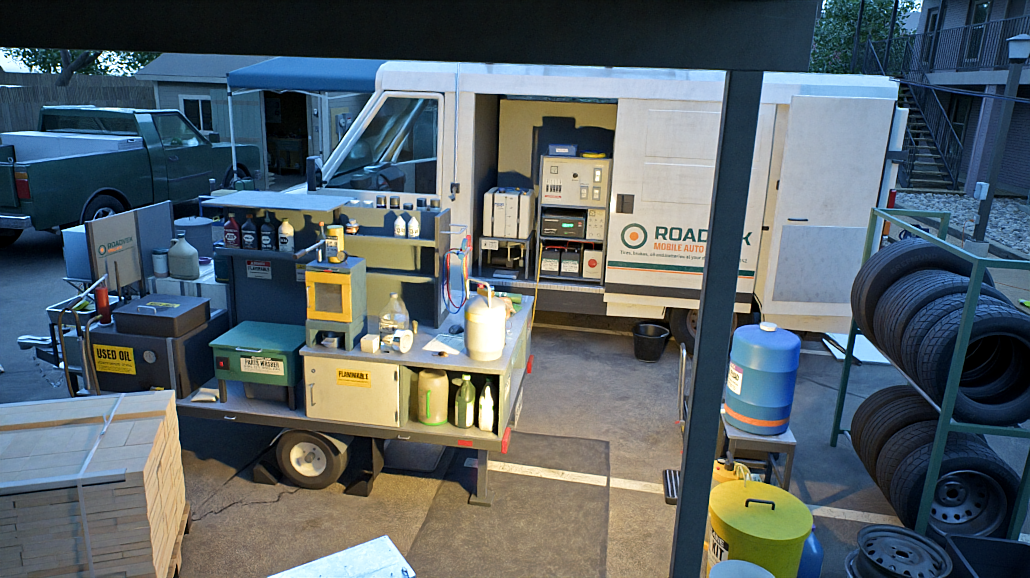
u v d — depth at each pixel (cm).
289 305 442.3
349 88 919.5
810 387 570.9
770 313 572.0
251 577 332.9
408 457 442.8
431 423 383.3
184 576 331.9
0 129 1080.5
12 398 502.6
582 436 478.2
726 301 201.9
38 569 275.4
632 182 582.3
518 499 403.2
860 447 402.8
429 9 194.1
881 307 391.3
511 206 625.5
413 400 398.3
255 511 383.3
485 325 363.7
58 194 803.1
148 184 958.9
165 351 396.8
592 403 528.4
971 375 364.2
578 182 609.7
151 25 207.9
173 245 461.7
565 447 462.9
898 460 364.6
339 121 1440.4
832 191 545.1
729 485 338.1
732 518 312.1
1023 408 324.8
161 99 1438.5
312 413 386.3
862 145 535.7
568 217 620.4
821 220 551.3
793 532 303.7
